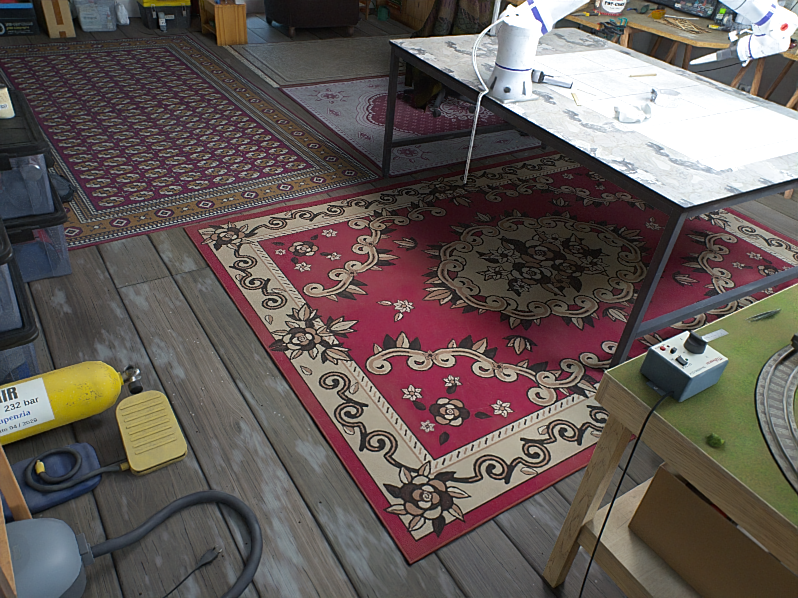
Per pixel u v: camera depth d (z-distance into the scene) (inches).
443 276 114.14
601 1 161.45
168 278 106.36
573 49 134.96
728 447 45.67
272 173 140.73
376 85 195.40
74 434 79.15
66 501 71.43
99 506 71.31
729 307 114.61
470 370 94.51
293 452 79.55
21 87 165.85
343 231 123.50
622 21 156.93
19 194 94.89
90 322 95.74
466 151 160.81
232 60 201.95
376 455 80.02
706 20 166.73
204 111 165.47
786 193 154.70
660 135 97.80
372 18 263.18
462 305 107.54
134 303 100.30
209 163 141.68
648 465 83.42
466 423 85.87
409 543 70.63
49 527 60.57
